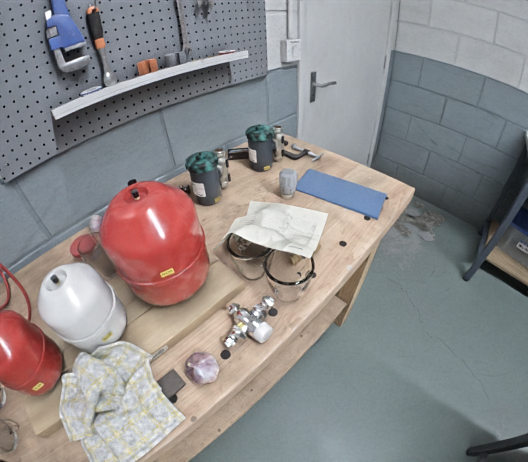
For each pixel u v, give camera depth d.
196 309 0.470
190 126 0.821
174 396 0.377
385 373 1.120
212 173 0.670
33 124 0.464
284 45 0.889
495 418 0.815
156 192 0.371
